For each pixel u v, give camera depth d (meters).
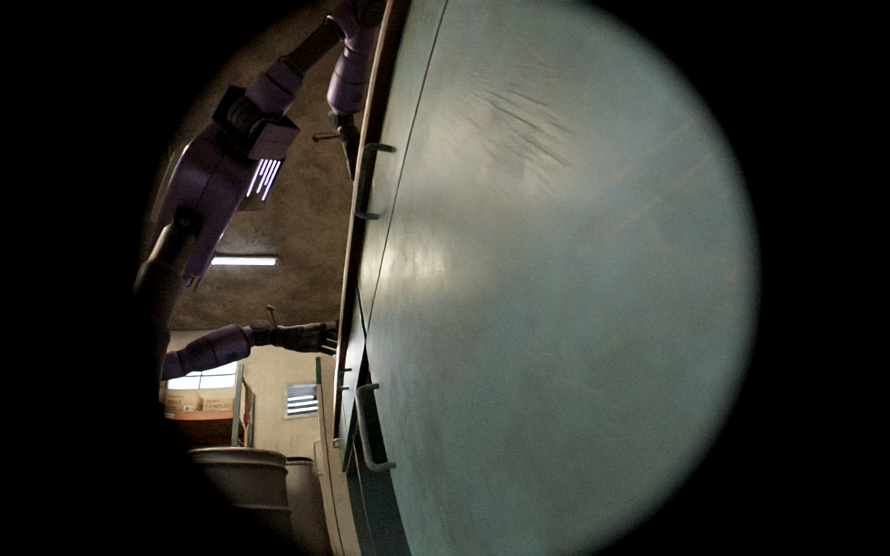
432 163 0.239
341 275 3.404
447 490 0.214
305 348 1.119
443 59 0.220
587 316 0.105
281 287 3.212
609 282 0.097
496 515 0.154
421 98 0.265
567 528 0.106
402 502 0.332
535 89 0.127
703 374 0.068
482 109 0.169
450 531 0.209
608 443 0.094
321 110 2.111
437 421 0.231
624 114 0.088
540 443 0.125
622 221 0.092
